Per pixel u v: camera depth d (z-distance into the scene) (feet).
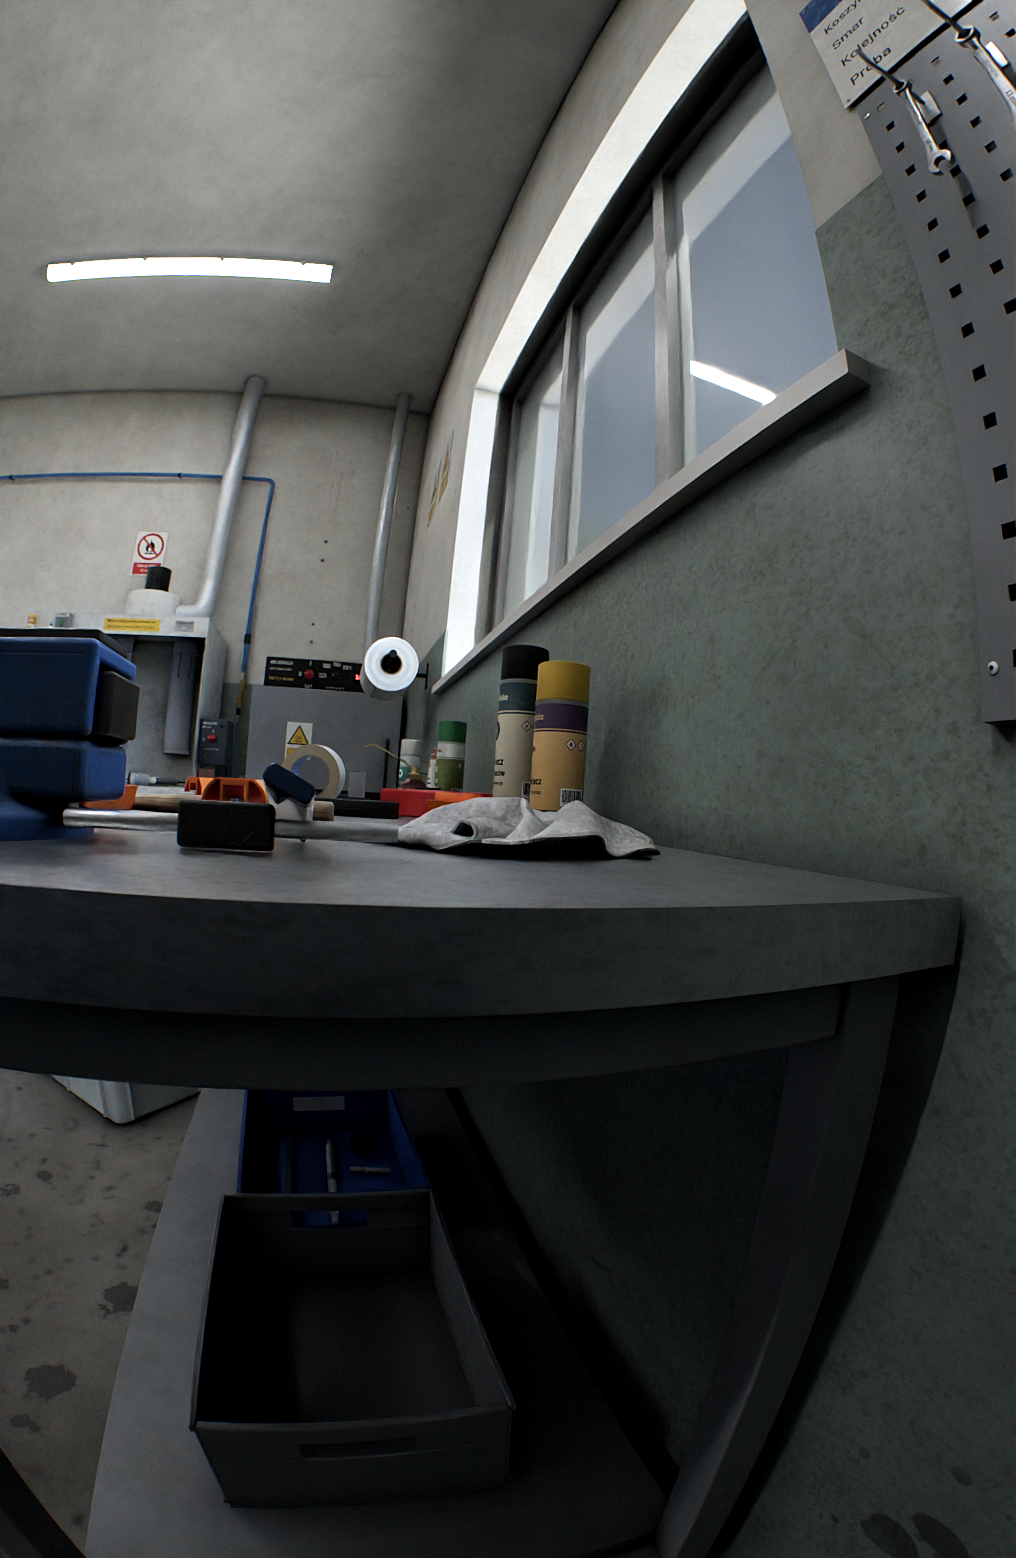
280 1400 1.639
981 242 0.783
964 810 1.081
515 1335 2.253
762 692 1.721
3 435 8.432
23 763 0.927
